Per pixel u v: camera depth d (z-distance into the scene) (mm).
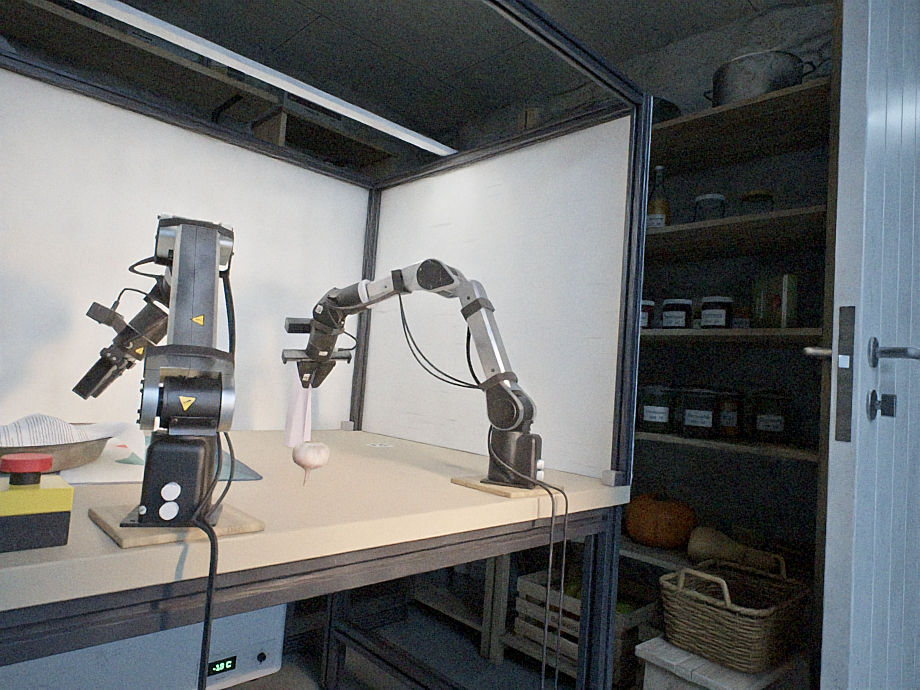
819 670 1323
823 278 1752
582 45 1031
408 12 2118
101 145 1361
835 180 1397
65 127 1313
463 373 1530
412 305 1710
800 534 1729
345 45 2364
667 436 1635
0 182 1231
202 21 2261
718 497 1907
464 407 1516
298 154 1668
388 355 1771
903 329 1139
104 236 1366
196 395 634
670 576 1268
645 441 2107
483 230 1529
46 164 1290
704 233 1680
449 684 1408
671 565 1591
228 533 615
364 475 1037
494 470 1001
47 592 497
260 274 1631
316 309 1177
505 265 1455
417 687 1442
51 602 499
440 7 2076
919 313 1238
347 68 2543
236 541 609
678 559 1631
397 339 1747
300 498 817
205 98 2176
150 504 592
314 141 2482
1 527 511
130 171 1401
